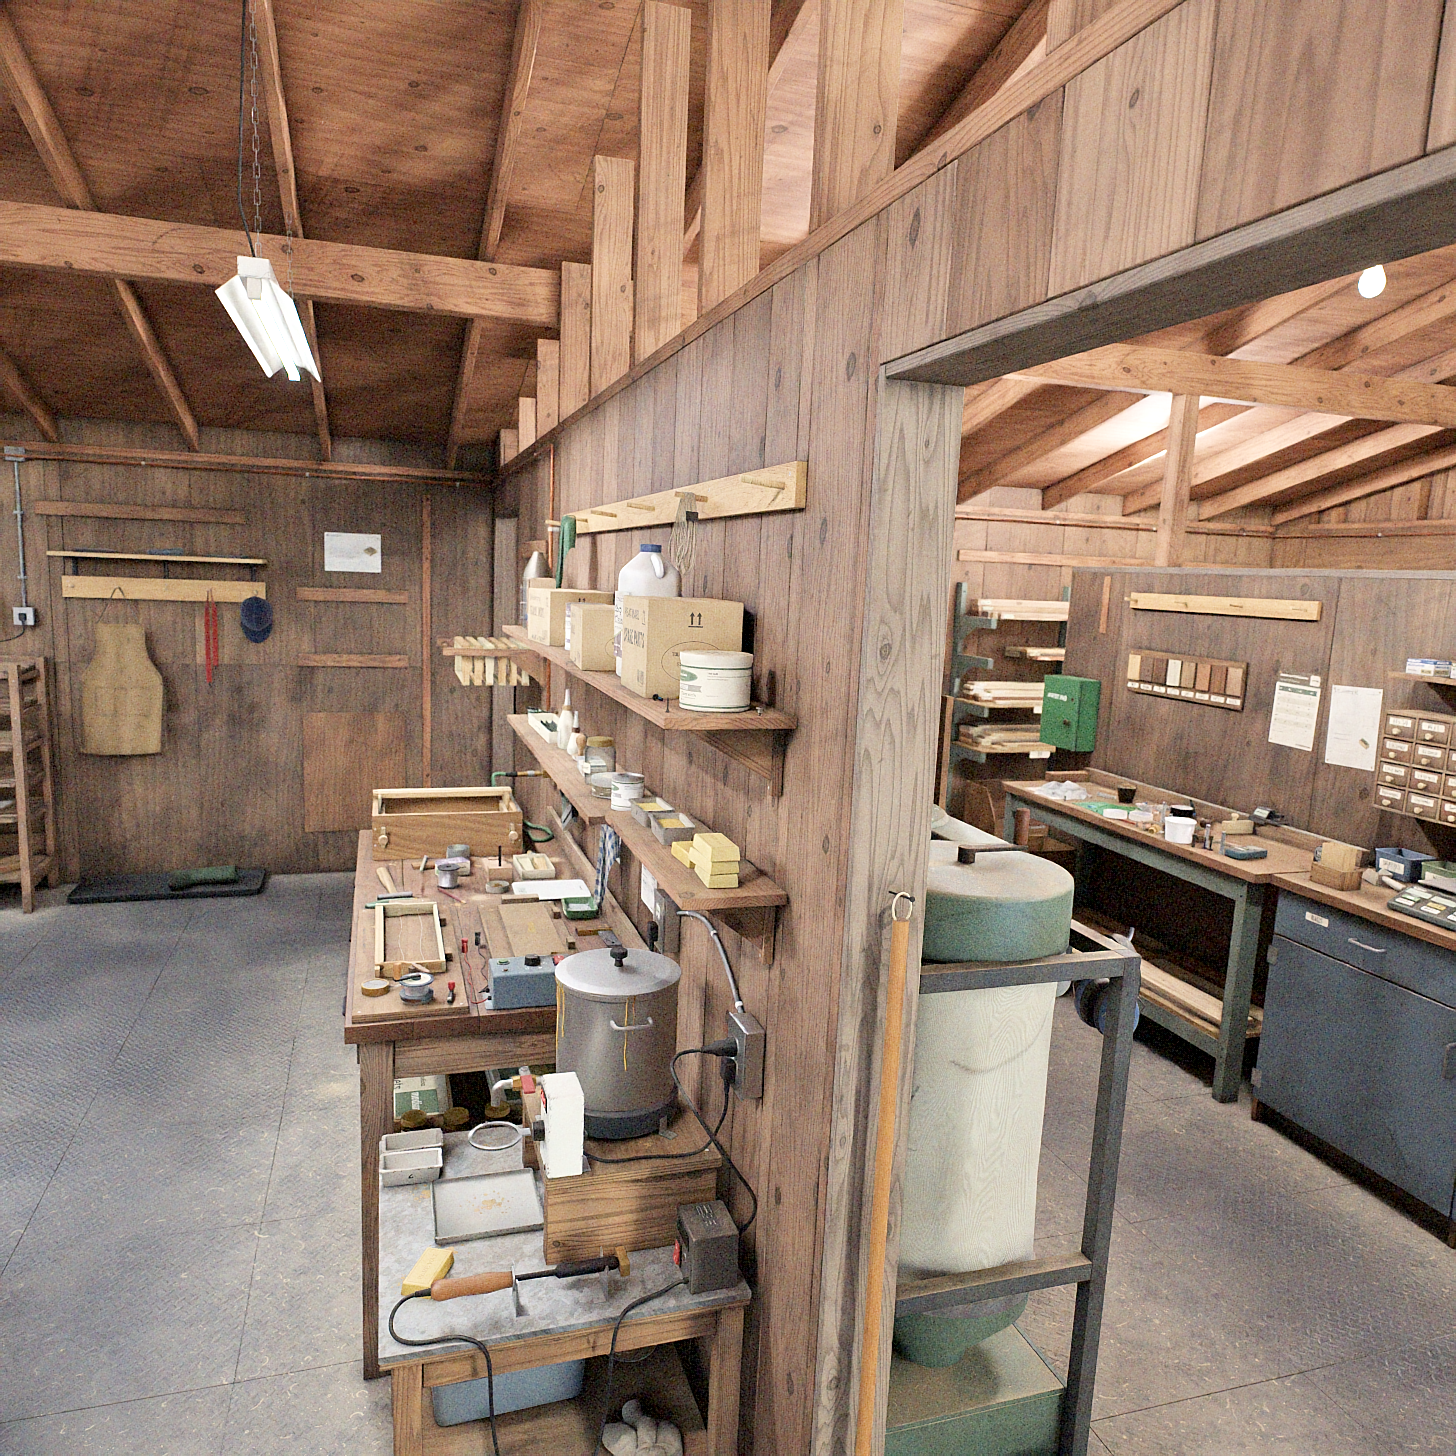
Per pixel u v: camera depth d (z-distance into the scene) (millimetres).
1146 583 4966
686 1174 1905
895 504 1405
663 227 2690
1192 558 7644
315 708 5991
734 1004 1978
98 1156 3201
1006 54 2942
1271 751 4274
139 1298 2604
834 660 1530
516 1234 1934
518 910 2905
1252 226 793
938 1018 1805
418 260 3690
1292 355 5142
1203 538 7645
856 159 1578
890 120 1584
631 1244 1894
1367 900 3327
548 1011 2344
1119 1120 1866
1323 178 733
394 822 3436
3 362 4634
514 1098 2583
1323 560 7424
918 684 1459
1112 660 5201
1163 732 4865
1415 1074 3115
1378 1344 2630
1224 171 818
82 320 4410
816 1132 1606
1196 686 4637
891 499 1402
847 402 1481
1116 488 7210
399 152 3380
